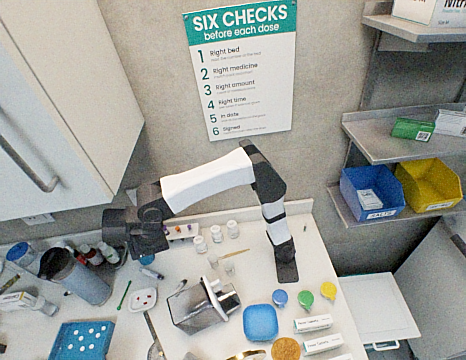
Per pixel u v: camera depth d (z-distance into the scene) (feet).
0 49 0.710
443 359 3.757
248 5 1.448
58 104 0.955
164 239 2.029
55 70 0.951
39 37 0.865
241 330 2.210
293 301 2.336
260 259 2.695
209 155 2.335
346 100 2.023
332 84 1.908
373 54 1.710
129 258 2.907
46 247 3.074
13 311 2.580
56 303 2.597
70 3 1.081
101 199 1.279
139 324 2.349
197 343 2.175
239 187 2.699
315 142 2.332
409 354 4.286
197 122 2.062
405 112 2.080
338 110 2.090
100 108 1.294
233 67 1.733
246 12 1.477
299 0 1.459
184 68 1.722
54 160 1.063
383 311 3.307
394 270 4.917
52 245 3.054
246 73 1.774
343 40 1.660
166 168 2.401
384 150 1.781
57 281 1.972
